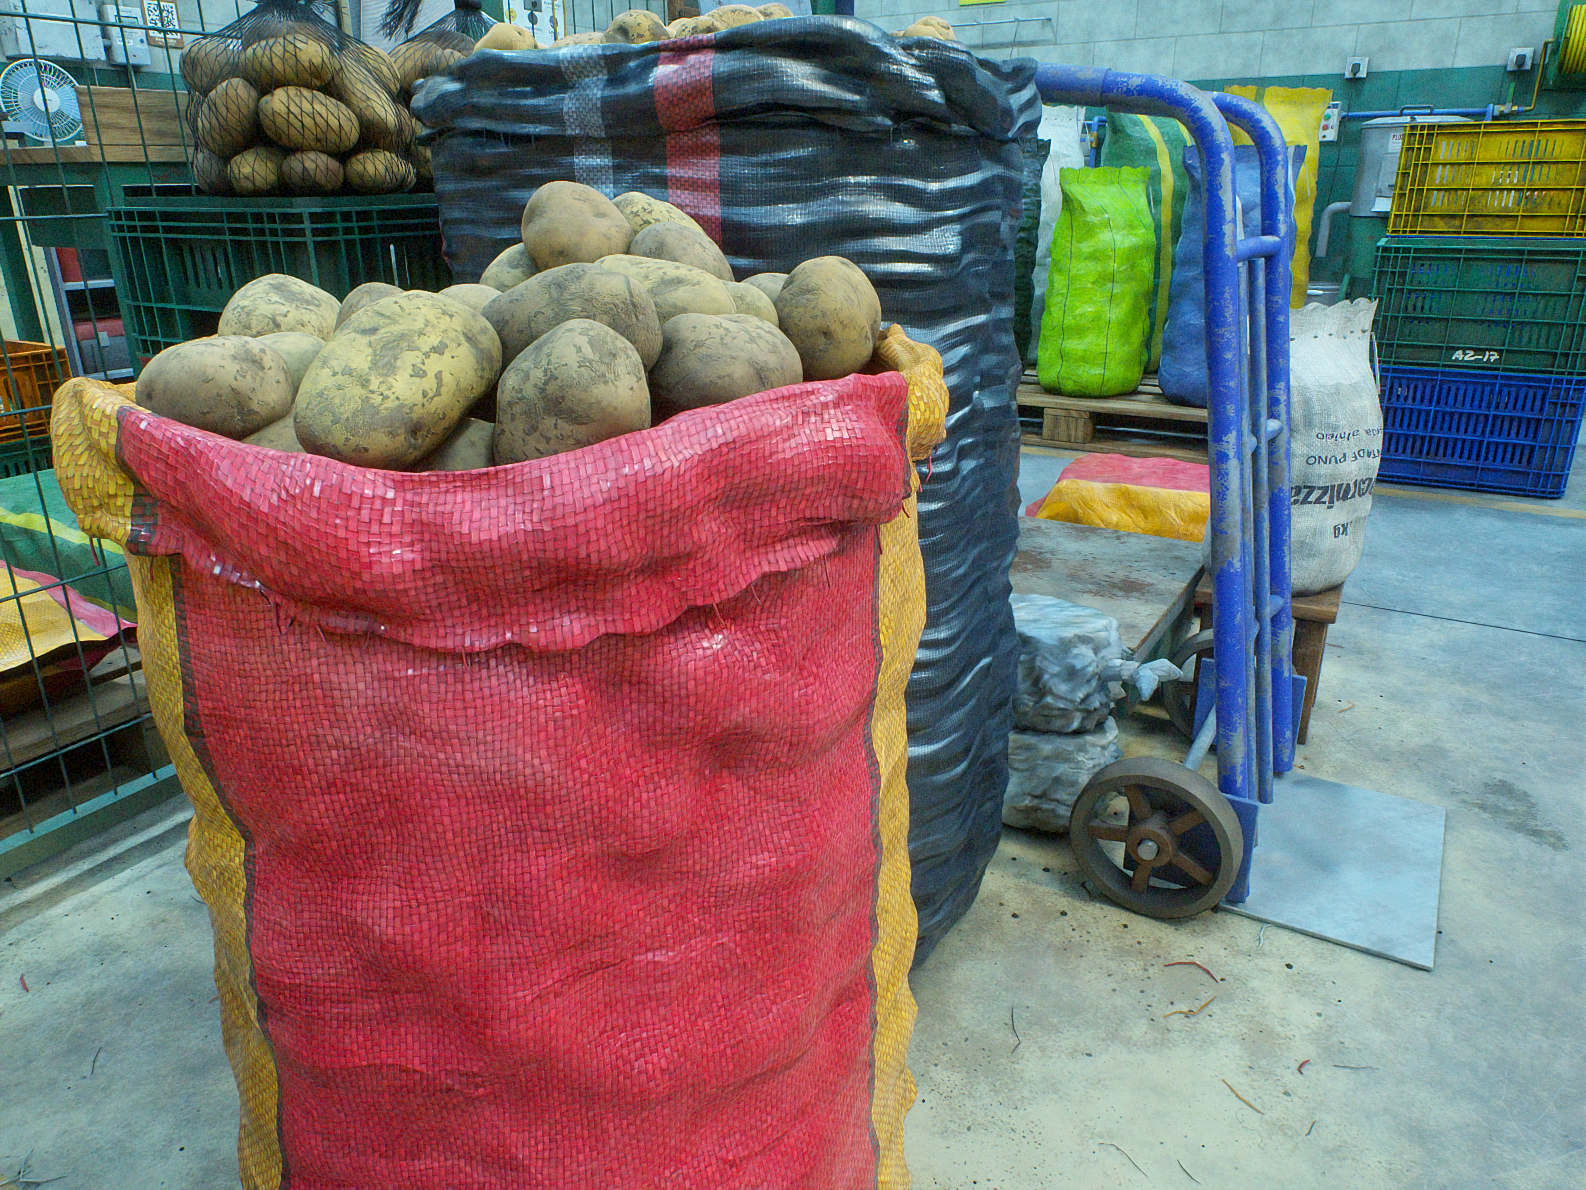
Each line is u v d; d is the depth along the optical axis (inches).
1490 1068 41.08
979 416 38.48
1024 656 52.51
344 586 15.03
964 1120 39.08
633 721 17.55
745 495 16.54
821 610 18.85
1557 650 76.37
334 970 18.55
